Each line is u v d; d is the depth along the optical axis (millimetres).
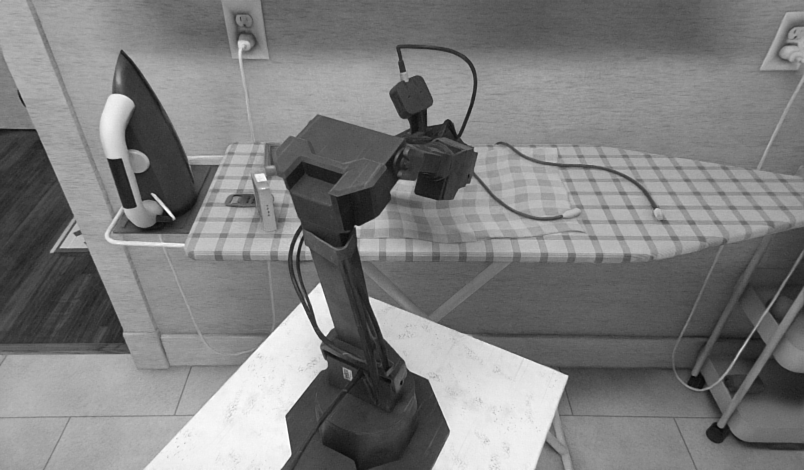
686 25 1232
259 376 844
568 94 1326
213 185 1130
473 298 1745
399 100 797
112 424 1742
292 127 1371
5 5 1178
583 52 1265
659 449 1706
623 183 1156
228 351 1865
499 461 748
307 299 688
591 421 1772
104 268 1626
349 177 452
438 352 882
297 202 479
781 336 1430
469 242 1006
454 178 711
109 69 1282
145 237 1582
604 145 1412
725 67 1292
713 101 1343
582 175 1178
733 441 1733
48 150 1386
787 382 1791
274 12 1205
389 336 905
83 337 1999
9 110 2998
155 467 737
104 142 896
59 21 1216
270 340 896
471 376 849
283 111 1345
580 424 1763
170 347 1848
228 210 1068
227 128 1373
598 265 1662
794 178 1177
